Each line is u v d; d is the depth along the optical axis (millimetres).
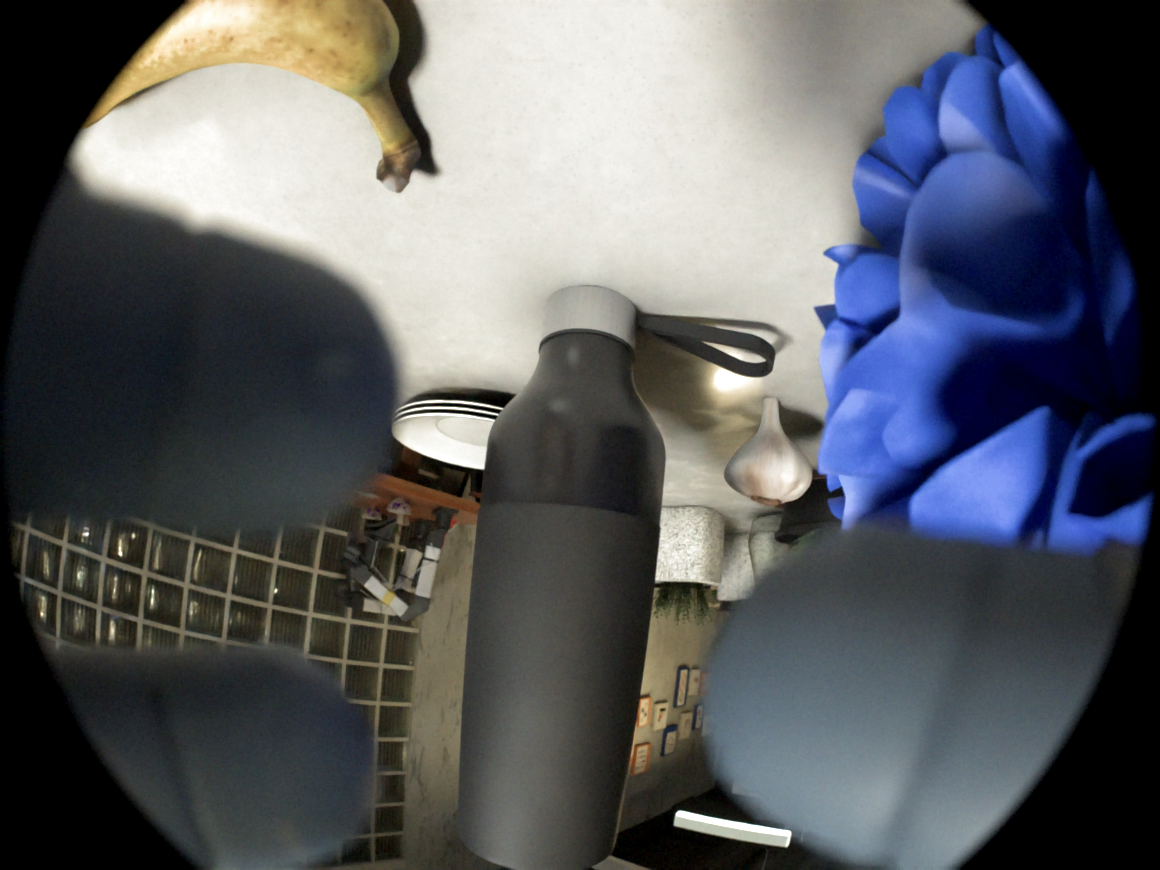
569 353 239
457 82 140
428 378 381
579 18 115
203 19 72
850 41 103
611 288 252
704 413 389
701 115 146
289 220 210
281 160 171
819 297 232
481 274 250
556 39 123
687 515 695
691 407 381
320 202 199
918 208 67
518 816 159
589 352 238
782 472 308
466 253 234
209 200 189
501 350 328
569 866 154
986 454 51
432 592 2505
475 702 185
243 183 181
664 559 693
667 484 601
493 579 198
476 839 162
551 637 182
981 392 81
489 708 180
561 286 255
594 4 110
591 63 131
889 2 84
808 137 144
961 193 59
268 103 140
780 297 238
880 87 115
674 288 245
